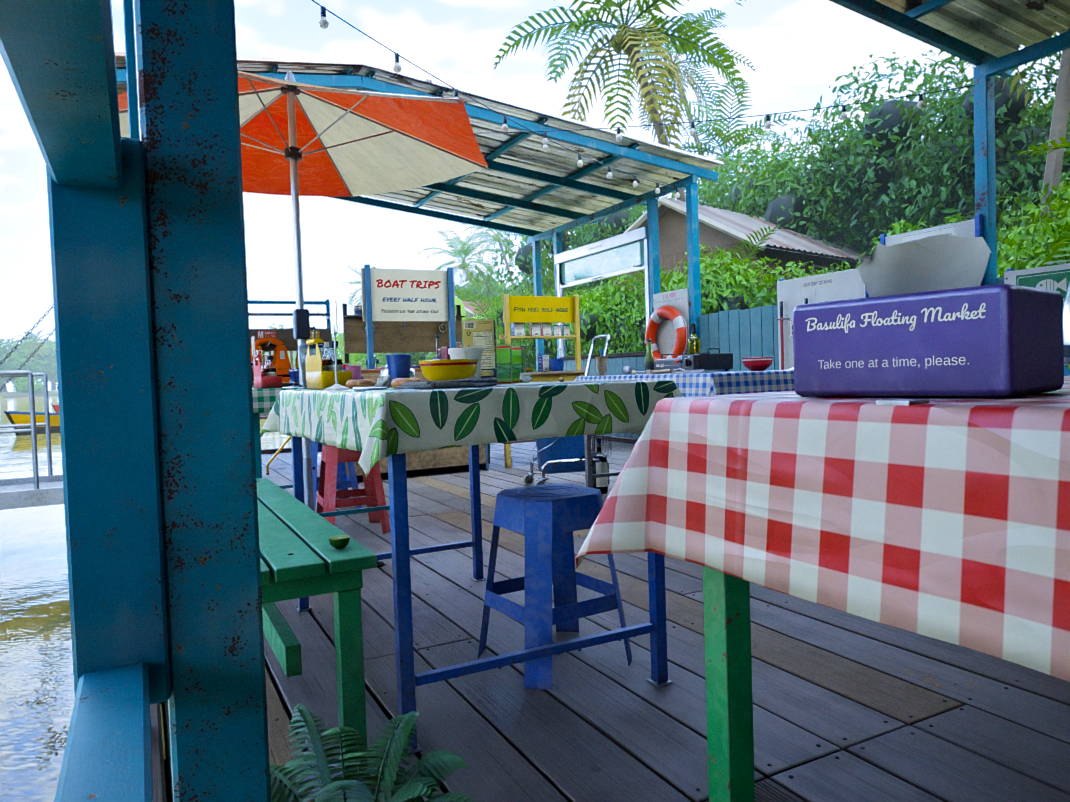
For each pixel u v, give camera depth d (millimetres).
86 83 409
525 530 1905
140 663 638
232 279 679
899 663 1938
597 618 2375
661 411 694
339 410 1790
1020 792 1343
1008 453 416
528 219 9408
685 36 20923
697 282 6930
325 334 8346
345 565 1389
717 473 625
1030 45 4276
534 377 6342
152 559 643
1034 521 402
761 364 3782
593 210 8819
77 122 468
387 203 8831
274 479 6034
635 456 702
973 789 1358
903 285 598
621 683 1874
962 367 519
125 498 633
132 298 634
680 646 2112
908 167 21007
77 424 617
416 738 1566
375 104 3866
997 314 501
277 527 1715
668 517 679
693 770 1457
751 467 588
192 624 667
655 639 1850
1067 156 18109
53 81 405
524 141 6742
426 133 4111
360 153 4557
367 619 2439
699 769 1460
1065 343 2198
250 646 689
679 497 667
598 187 7684
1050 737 1536
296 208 4010
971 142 18383
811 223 22608
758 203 24566
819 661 1971
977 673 1867
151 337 642
